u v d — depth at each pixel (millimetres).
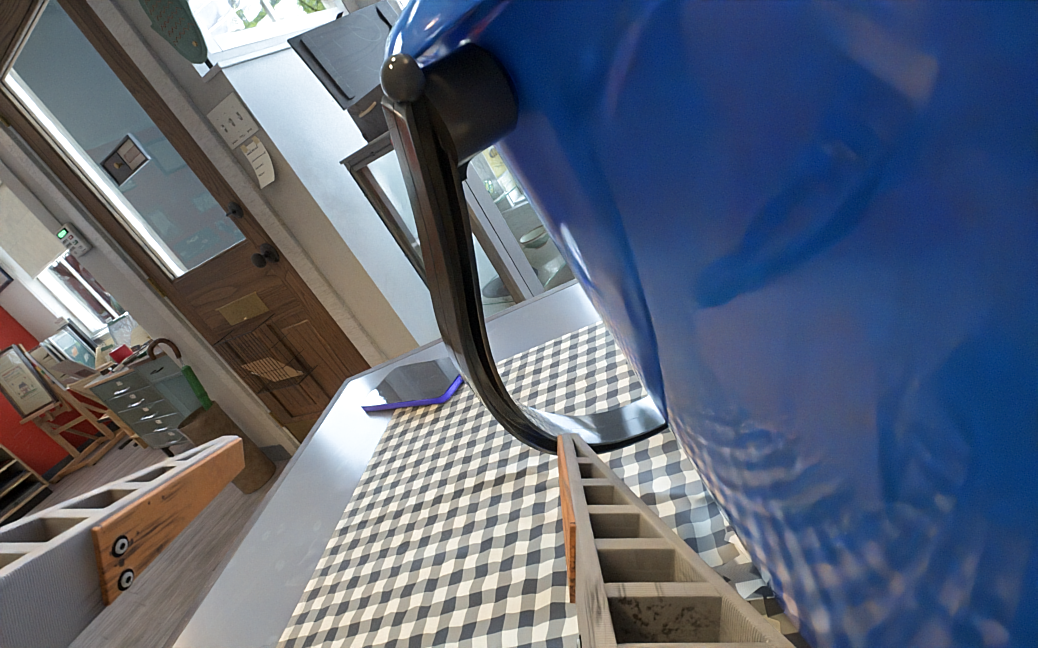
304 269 1900
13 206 4254
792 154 77
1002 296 77
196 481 115
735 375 117
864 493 117
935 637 138
